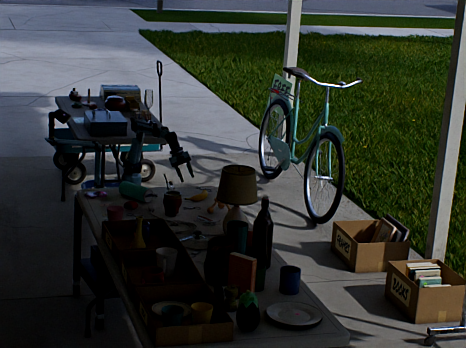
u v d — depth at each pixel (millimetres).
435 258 6019
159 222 4420
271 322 3609
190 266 3972
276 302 3787
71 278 5752
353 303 5665
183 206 4839
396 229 6277
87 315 4994
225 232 4457
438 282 5566
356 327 5353
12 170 7758
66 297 5488
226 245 3951
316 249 6483
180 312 3456
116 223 4355
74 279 5478
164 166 8144
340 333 3556
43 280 5697
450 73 5745
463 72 5695
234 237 4008
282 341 3468
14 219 6666
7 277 5705
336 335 3538
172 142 4756
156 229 4425
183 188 5125
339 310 5557
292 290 3855
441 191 5890
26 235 6387
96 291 5075
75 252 5432
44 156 8201
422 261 5808
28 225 6570
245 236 4023
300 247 6500
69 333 5059
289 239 6635
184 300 3725
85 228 6585
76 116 6509
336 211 7285
